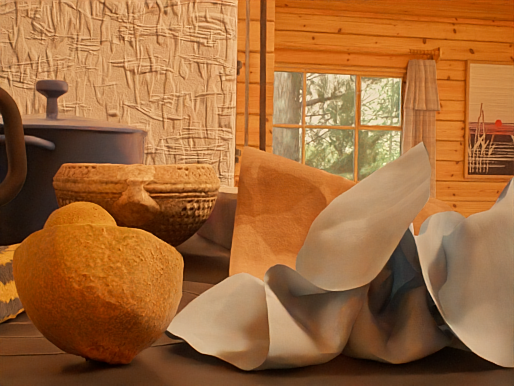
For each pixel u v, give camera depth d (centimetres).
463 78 693.8
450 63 690.8
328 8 663.2
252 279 32.5
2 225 70.0
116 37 123.9
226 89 127.8
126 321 26.9
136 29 124.5
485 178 701.3
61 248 26.4
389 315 31.1
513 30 702.5
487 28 697.2
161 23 125.2
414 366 28.7
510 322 29.6
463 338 28.6
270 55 447.6
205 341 30.2
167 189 58.3
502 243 29.3
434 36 686.8
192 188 59.4
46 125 69.3
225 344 30.1
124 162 73.8
